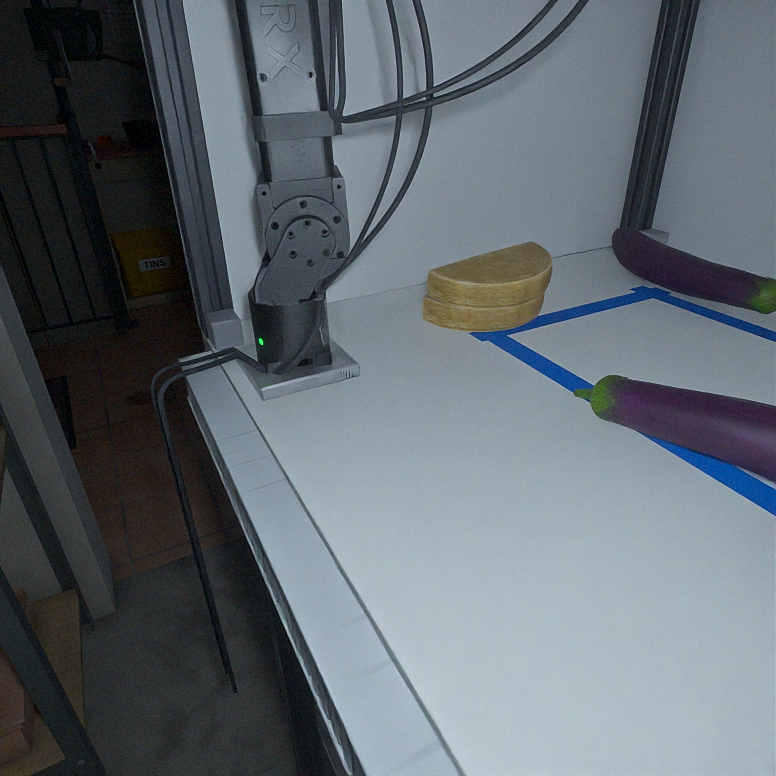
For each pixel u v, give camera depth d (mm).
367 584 274
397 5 509
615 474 344
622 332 527
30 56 2785
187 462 1844
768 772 198
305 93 354
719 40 624
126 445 1935
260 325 430
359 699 227
